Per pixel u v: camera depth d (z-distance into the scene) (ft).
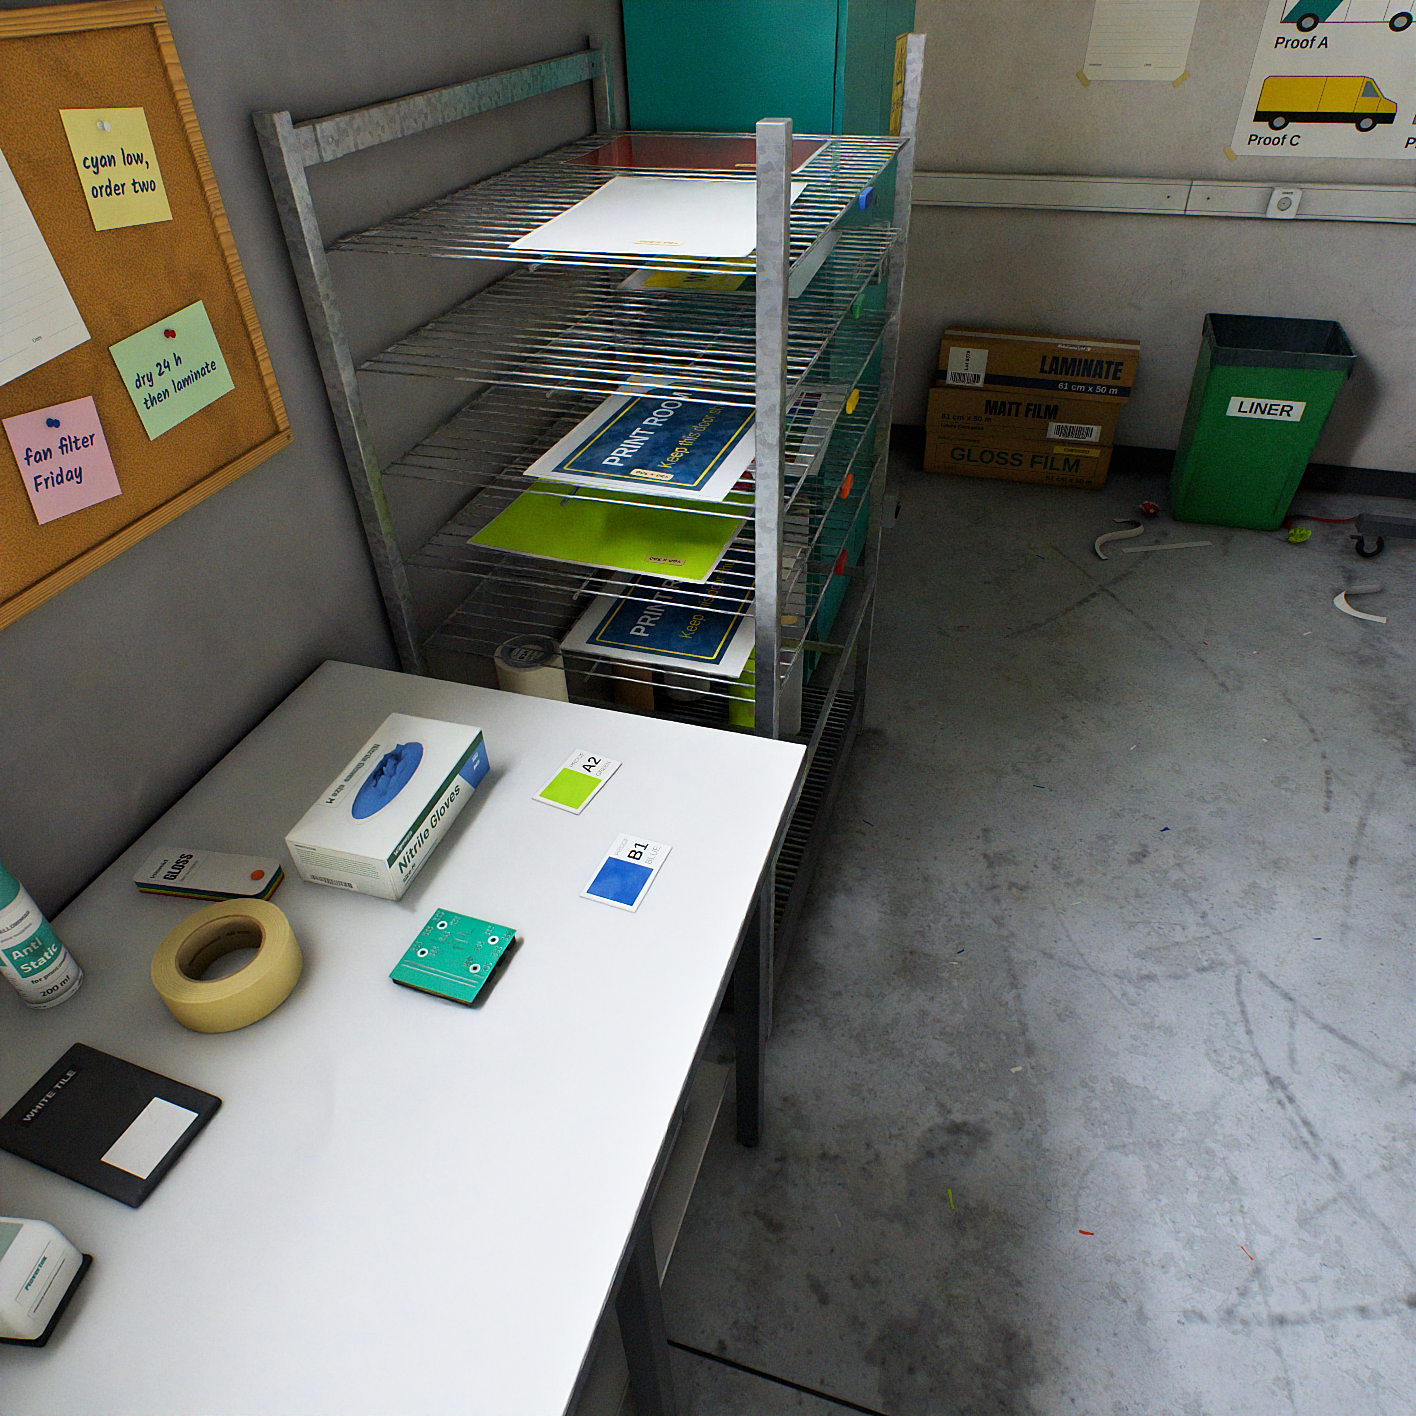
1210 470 11.070
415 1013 3.070
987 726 8.705
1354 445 11.675
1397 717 8.656
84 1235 2.566
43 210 2.955
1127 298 11.461
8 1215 2.612
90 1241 2.554
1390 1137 5.703
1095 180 10.747
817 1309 5.072
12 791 3.224
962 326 12.195
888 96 7.785
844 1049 6.241
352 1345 2.349
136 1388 2.290
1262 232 10.685
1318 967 6.632
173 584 3.714
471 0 4.874
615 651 5.134
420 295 4.883
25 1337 2.332
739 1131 5.655
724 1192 5.554
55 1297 2.401
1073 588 10.459
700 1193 5.554
